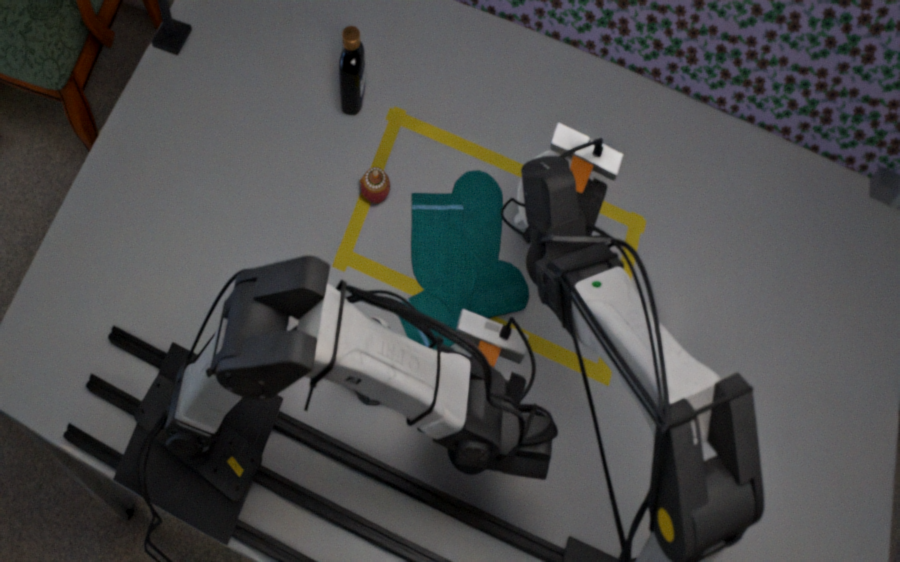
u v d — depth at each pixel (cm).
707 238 118.9
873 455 104.4
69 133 222.3
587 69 132.0
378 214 122.0
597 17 126.6
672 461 59.7
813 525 101.1
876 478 103.1
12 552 176.7
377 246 119.9
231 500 103.1
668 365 64.3
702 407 59.1
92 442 107.4
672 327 113.3
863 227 118.9
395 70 132.8
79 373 113.6
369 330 70.2
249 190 124.5
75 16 175.4
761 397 108.6
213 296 117.6
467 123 128.2
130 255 120.8
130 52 233.0
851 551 99.4
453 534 103.2
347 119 129.1
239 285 73.1
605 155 86.7
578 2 126.1
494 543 102.6
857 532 100.4
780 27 110.3
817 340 111.6
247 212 123.0
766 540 100.8
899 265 116.0
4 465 184.9
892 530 170.8
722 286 115.6
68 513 180.1
